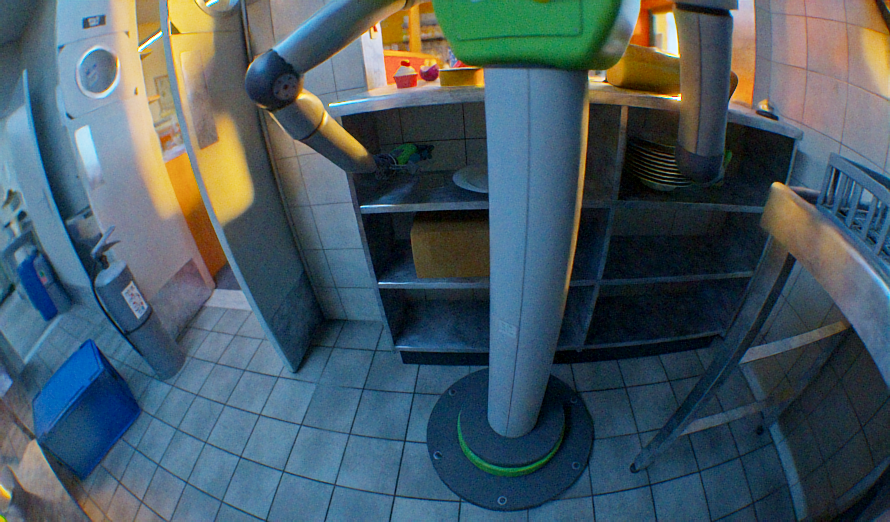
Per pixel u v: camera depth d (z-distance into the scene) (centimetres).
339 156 58.6
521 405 71.0
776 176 66.9
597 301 124.7
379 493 80.3
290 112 43.5
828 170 22.1
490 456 77.2
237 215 91.5
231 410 104.5
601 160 81.9
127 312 94.4
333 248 127.1
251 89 37.5
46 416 47.6
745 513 46.2
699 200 74.4
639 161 80.2
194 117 68.3
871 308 11.4
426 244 92.4
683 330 103.3
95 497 49.1
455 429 94.6
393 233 118.2
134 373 114.6
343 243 125.2
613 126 70.4
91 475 57.0
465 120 95.4
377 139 99.5
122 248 105.0
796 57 47.9
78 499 42.4
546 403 89.4
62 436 49.9
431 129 98.0
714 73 28.5
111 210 97.3
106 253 153.6
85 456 58.7
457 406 102.0
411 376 119.7
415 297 136.7
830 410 38.4
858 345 33.0
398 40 673.8
